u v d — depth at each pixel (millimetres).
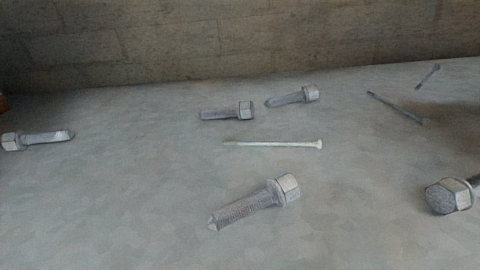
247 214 220
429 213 217
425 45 568
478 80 434
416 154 284
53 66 614
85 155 345
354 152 297
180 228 227
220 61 597
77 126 424
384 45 570
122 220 241
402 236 201
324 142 320
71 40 583
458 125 325
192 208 246
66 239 228
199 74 614
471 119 334
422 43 566
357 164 279
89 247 219
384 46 572
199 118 408
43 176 313
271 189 228
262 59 593
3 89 646
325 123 359
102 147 359
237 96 470
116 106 482
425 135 313
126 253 210
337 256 192
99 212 253
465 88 412
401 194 237
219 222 213
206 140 349
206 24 558
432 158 276
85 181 297
